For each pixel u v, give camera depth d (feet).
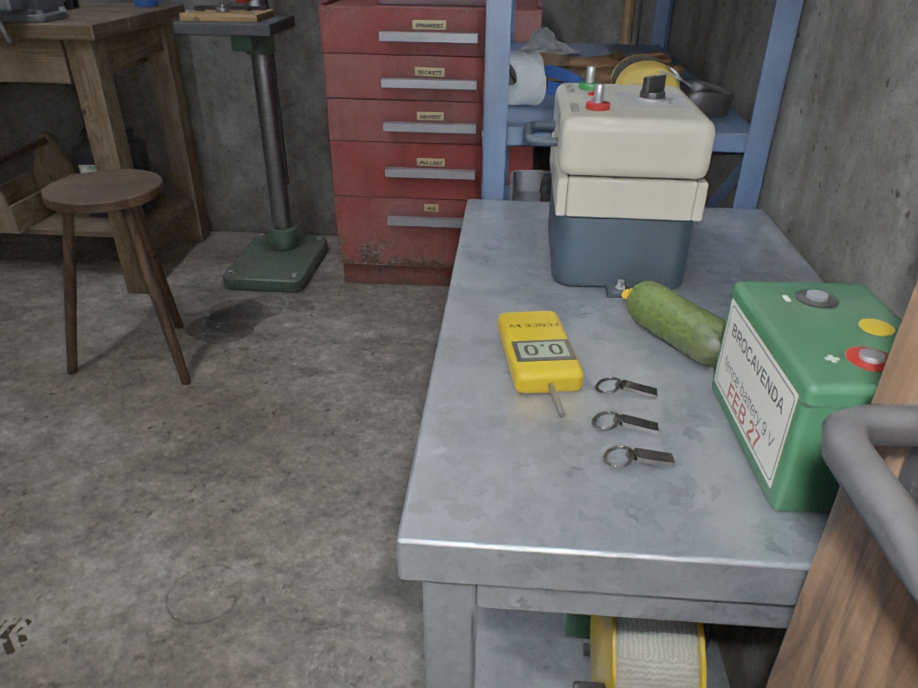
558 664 3.504
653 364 2.205
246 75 9.024
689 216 2.483
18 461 5.781
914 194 2.170
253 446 5.979
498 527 1.600
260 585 4.722
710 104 3.553
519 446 1.850
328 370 7.011
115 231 8.019
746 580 1.542
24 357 7.163
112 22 7.136
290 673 4.169
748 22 3.825
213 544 5.030
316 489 5.532
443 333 2.359
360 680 4.135
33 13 6.875
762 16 3.608
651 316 2.289
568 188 2.470
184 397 6.587
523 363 2.053
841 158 2.666
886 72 2.368
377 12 7.058
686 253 2.591
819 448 1.543
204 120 9.358
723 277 2.761
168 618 4.490
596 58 4.781
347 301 8.300
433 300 8.344
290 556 4.942
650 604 1.674
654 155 2.386
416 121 7.572
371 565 4.880
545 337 2.185
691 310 2.193
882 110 2.383
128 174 6.503
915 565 0.651
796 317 1.728
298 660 4.243
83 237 9.908
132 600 4.606
